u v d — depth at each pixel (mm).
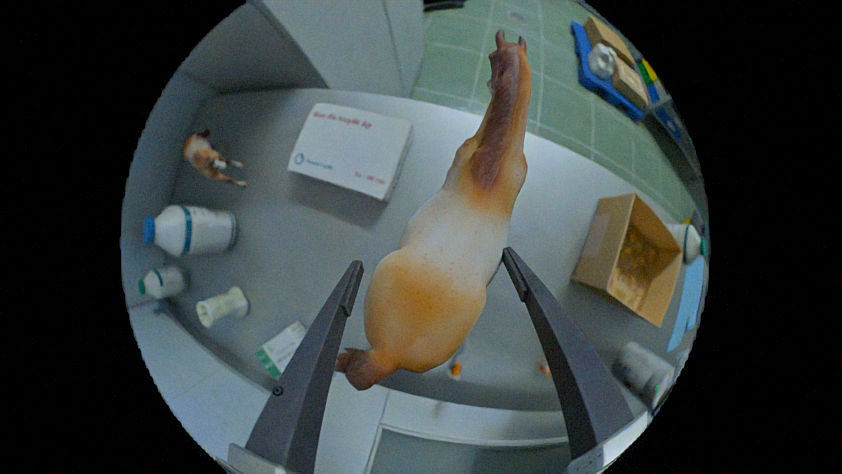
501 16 1188
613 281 356
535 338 388
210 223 334
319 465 161
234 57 298
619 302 282
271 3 160
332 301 92
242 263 418
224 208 417
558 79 1194
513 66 87
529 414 329
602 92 1167
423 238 106
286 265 411
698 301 333
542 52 1189
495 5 1181
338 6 321
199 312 311
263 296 417
